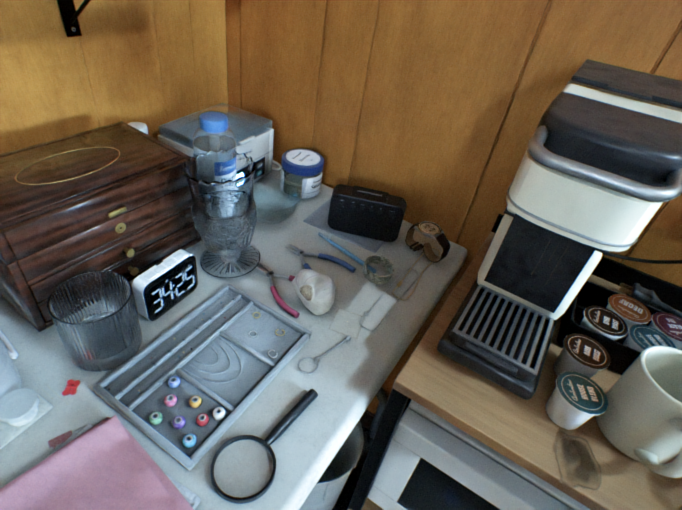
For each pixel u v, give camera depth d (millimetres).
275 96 885
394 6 670
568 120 334
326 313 620
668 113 400
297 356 555
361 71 753
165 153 601
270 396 506
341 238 765
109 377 485
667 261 606
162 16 742
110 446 430
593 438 449
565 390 437
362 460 1212
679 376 439
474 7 611
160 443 438
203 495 414
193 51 827
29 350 513
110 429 439
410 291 679
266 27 816
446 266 741
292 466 446
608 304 561
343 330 599
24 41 589
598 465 426
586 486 408
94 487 400
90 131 631
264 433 470
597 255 463
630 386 418
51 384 483
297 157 822
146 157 586
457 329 482
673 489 418
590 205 344
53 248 489
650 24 520
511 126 661
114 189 522
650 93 423
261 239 734
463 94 677
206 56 859
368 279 682
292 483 433
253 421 479
